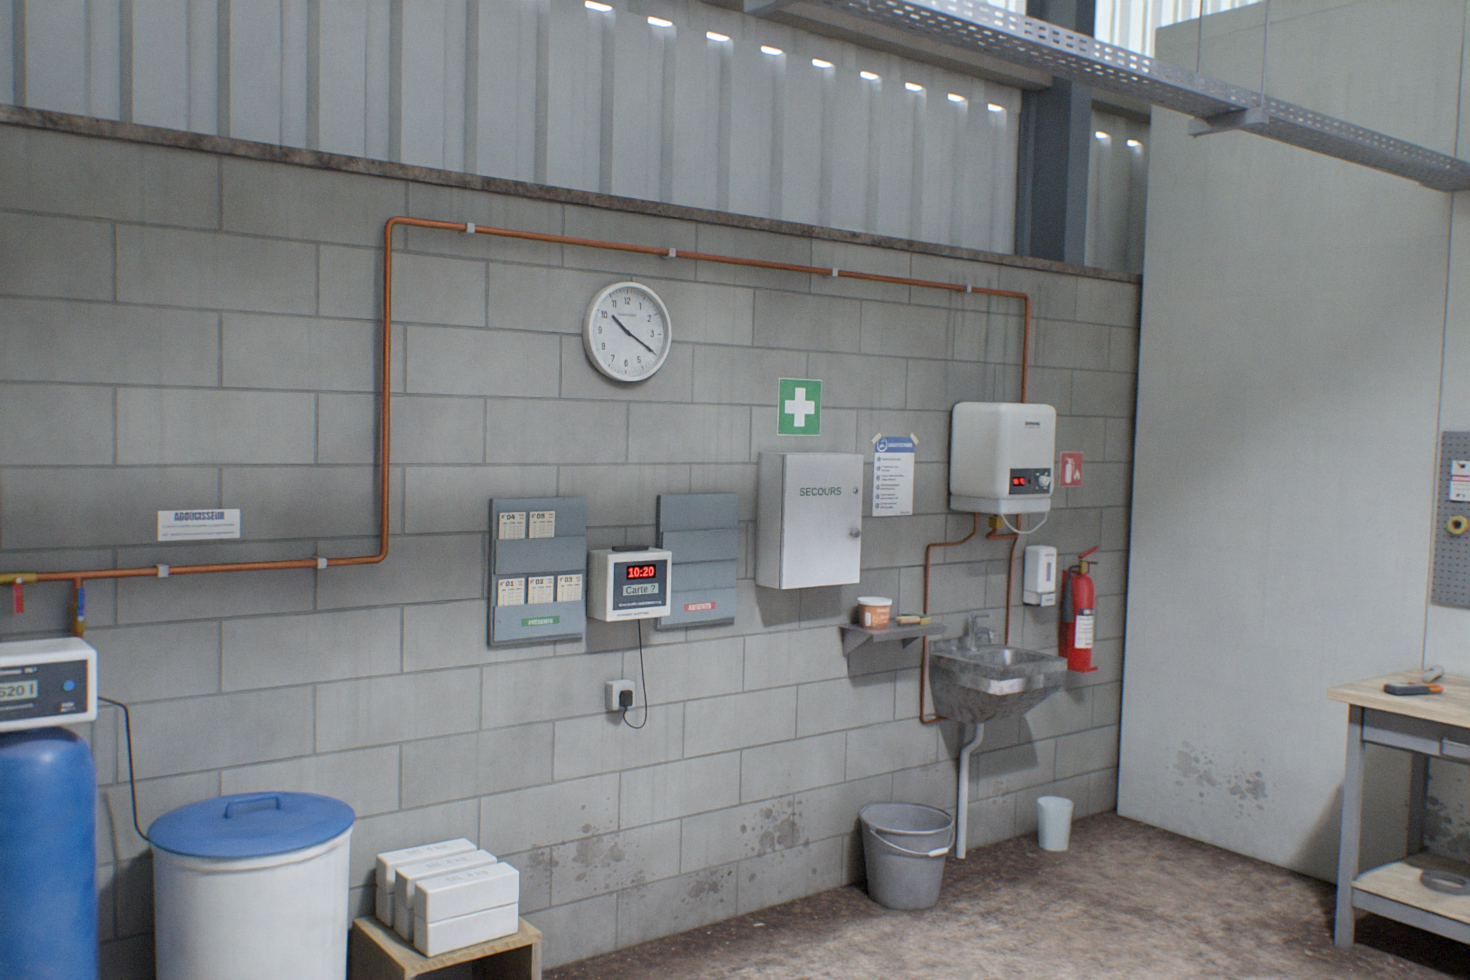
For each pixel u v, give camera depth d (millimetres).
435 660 3646
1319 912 4599
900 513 4773
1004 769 5256
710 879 4329
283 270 3305
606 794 4042
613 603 3857
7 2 3179
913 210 5171
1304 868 4988
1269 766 5098
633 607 3903
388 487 3472
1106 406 5514
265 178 3261
